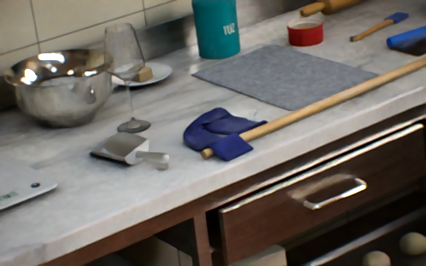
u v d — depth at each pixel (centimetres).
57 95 261.4
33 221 228.2
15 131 271.7
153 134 260.9
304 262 343.2
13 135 269.6
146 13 305.8
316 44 302.6
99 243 230.4
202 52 302.4
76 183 241.9
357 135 264.6
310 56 294.2
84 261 229.4
